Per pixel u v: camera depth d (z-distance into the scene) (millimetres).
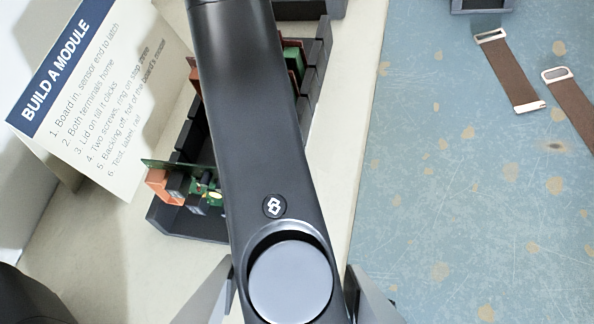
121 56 365
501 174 323
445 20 405
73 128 327
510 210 309
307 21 440
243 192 185
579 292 276
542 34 378
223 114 183
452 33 396
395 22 415
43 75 307
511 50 376
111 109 356
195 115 365
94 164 342
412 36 403
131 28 374
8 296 269
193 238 341
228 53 182
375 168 344
